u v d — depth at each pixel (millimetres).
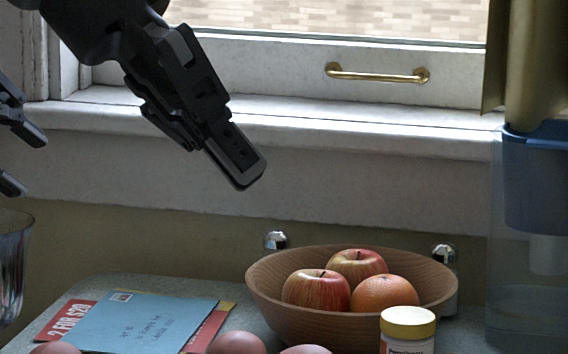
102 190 1869
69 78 1892
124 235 1898
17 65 1851
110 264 1912
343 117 1803
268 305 1563
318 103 1875
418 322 1442
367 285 1586
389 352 1450
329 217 1808
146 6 940
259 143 1772
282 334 1580
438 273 1666
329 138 1749
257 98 1897
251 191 1823
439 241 1715
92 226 1905
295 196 1811
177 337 1632
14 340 1636
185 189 1843
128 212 1888
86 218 1904
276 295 1675
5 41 1847
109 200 1870
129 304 1729
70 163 1870
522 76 1589
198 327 1665
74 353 1470
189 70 917
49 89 1871
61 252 1924
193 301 1741
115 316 1691
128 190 1861
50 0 950
